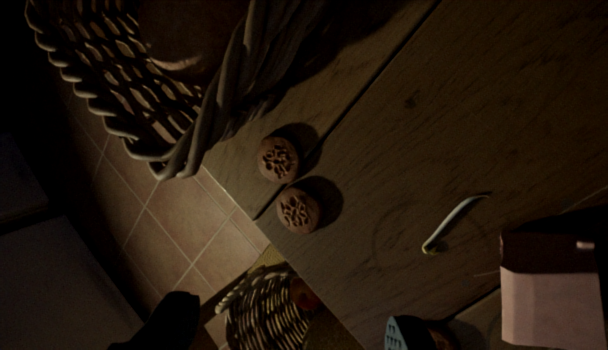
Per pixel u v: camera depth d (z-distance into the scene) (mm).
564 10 169
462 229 225
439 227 230
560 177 189
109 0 304
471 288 231
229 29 229
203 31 222
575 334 175
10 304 1497
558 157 188
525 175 199
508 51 189
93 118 1700
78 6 1577
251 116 263
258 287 596
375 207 251
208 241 1494
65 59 250
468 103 206
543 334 184
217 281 1526
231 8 226
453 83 208
